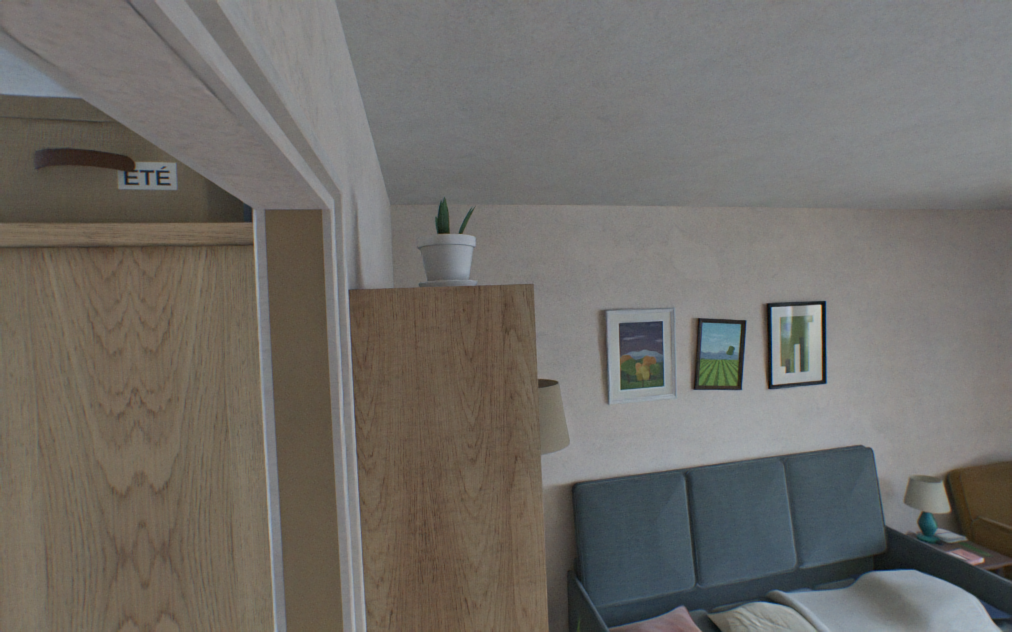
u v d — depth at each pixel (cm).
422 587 77.2
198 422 69.7
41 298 65.6
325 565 63.7
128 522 67.8
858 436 295.7
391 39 94.7
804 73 115.9
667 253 267.1
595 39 97.9
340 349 66.7
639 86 119.8
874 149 178.1
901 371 303.0
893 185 237.5
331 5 78.3
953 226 312.3
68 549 66.2
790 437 284.8
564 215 254.2
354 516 67.1
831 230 291.2
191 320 69.5
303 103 55.2
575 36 96.5
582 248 256.3
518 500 80.7
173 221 70.8
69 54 25.4
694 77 116.0
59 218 67.7
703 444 272.1
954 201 285.8
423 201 232.0
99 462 67.0
